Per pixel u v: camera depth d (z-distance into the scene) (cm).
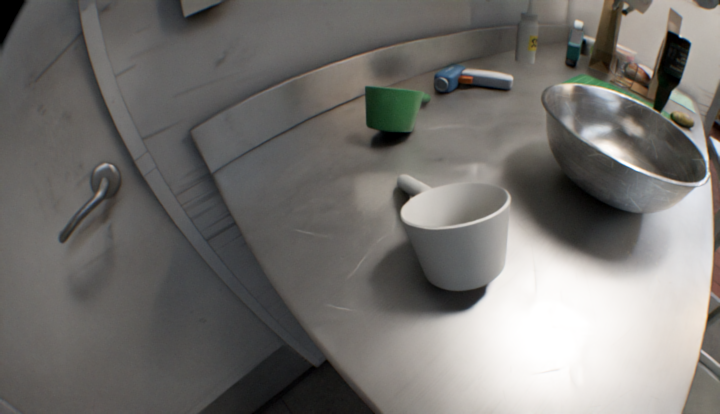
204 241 46.6
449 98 52.4
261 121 42.1
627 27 83.3
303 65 44.1
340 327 23.2
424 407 18.9
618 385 18.4
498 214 19.5
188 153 36.5
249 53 35.4
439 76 51.8
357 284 26.0
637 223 30.1
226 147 39.6
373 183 35.5
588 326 22.3
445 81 51.5
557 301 24.2
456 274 21.4
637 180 22.9
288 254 28.5
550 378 19.7
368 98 37.7
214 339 60.4
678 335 20.3
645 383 18.0
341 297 25.2
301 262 27.8
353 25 45.8
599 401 17.9
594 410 17.5
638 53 87.6
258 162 40.7
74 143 18.2
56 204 18.0
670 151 31.3
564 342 21.6
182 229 41.5
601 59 72.9
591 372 19.6
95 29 11.7
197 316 53.5
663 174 32.3
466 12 63.0
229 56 33.1
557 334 22.1
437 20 58.7
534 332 22.4
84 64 13.7
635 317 22.3
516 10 75.8
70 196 20.4
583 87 35.9
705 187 35.6
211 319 57.3
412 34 56.8
